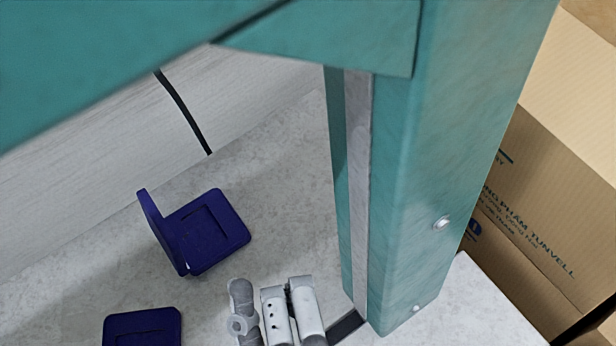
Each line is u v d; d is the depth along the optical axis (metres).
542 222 0.676
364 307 0.559
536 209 0.671
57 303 0.639
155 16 0.121
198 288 0.637
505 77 0.265
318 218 0.666
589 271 0.651
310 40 0.161
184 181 0.700
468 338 0.594
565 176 0.588
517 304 0.870
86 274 0.653
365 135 0.288
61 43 0.112
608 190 0.545
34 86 0.115
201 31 0.131
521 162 0.642
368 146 0.294
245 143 0.720
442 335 0.597
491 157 0.347
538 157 0.609
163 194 0.694
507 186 0.697
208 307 0.626
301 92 0.888
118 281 0.647
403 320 0.587
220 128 0.830
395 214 0.327
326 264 0.640
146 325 0.609
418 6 0.182
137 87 0.675
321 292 0.626
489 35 0.223
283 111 0.738
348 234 0.451
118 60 0.123
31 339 0.623
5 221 0.707
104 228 0.678
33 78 0.114
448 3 0.188
